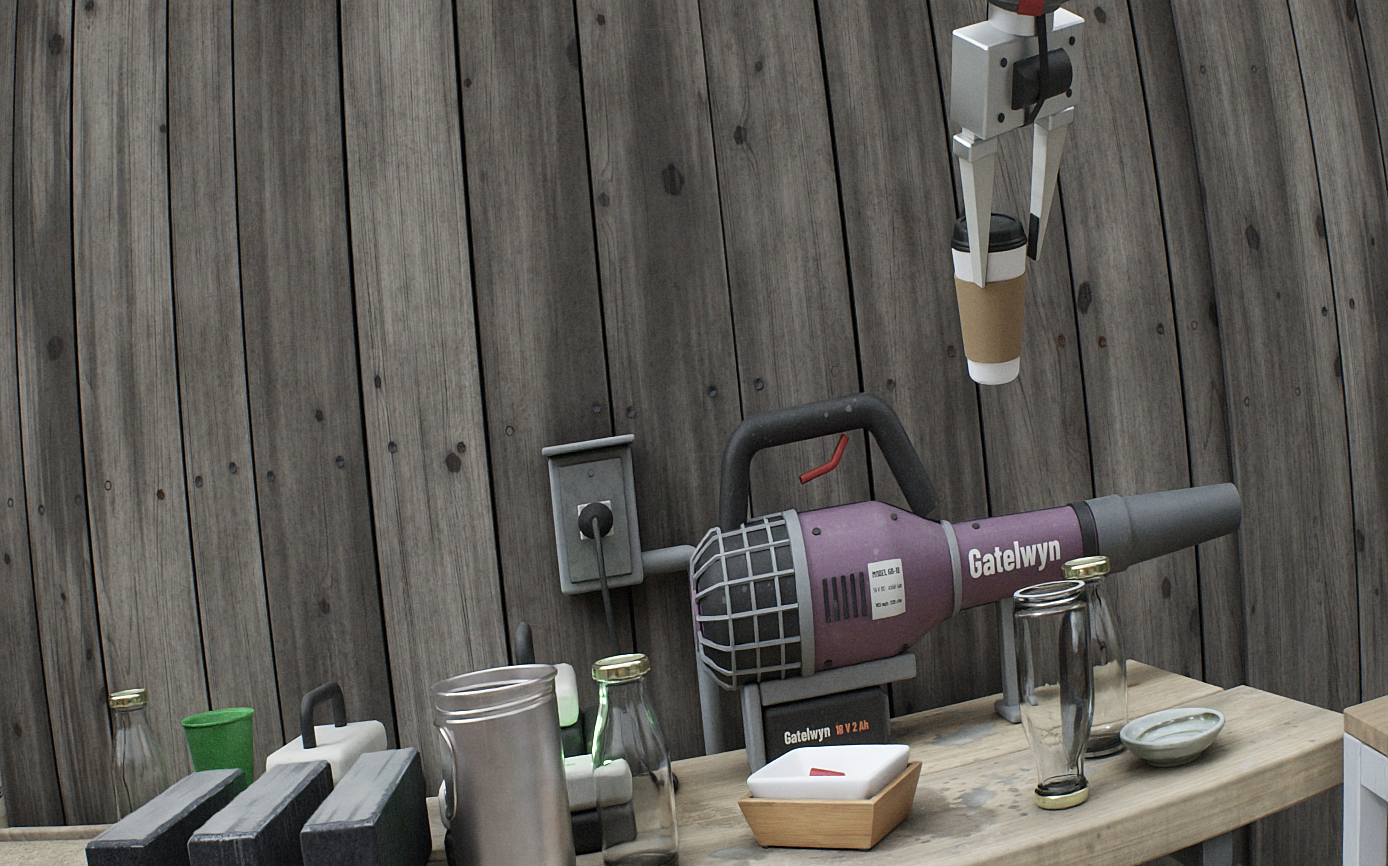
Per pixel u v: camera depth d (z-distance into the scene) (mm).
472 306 1234
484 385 1232
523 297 1238
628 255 1250
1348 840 746
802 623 1052
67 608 1182
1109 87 1304
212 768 1049
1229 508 1112
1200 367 1302
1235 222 1296
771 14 1270
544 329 1239
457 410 1229
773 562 1063
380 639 1215
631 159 1253
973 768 978
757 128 1265
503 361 1234
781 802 853
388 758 952
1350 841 742
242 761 1068
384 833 779
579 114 1250
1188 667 1291
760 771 895
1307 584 1291
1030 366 1284
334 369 1219
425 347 1228
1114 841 773
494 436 1231
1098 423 1290
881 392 1268
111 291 1198
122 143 1203
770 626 1055
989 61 766
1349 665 1313
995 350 900
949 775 973
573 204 1246
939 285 1277
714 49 1264
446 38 1240
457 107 1239
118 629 1187
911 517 1105
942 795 921
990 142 811
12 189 1189
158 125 1208
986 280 876
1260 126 1304
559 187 1245
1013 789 894
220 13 1219
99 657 1184
